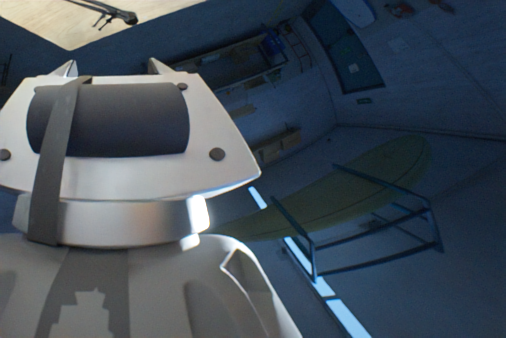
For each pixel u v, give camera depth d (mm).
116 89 60
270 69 1844
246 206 985
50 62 2046
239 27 2099
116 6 325
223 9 1591
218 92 2144
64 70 132
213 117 63
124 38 1863
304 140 1547
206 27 1947
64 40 406
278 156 1568
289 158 1532
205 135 55
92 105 54
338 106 1201
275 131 1957
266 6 1594
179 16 1620
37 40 1540
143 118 50
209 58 2441
